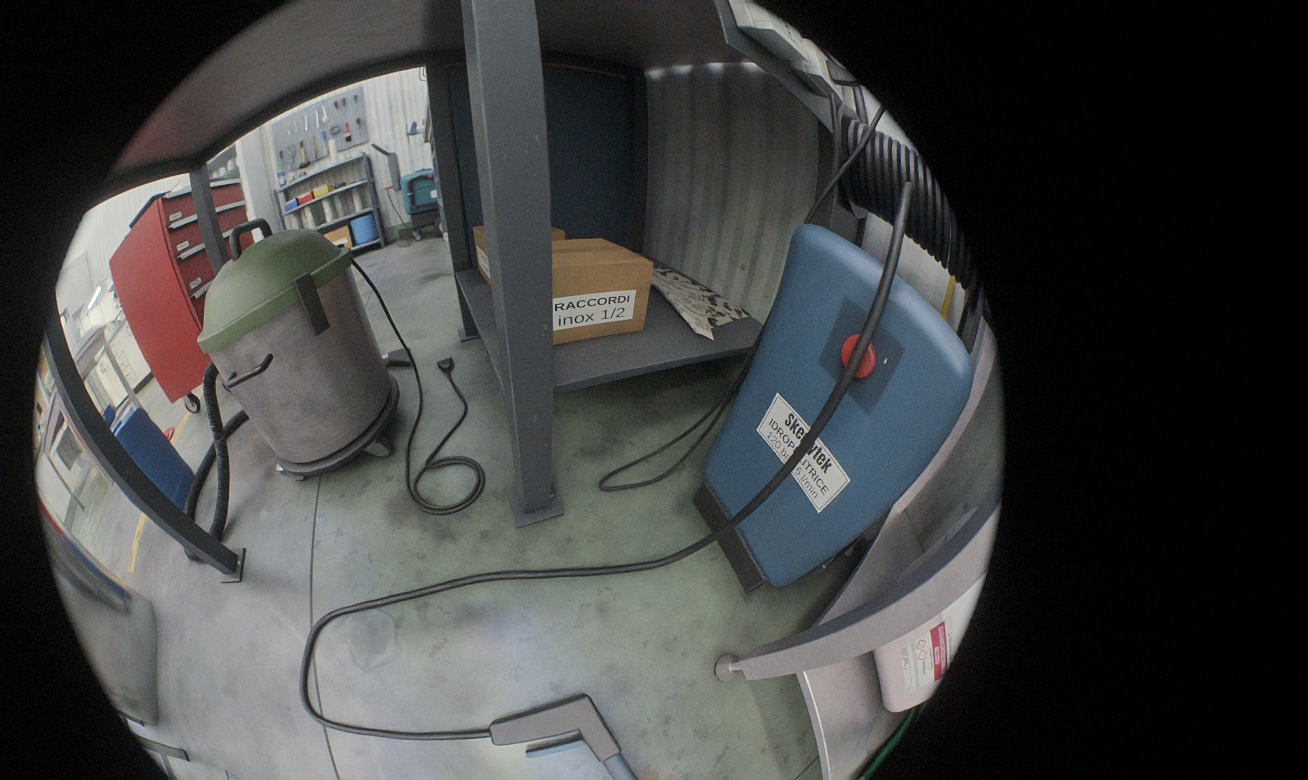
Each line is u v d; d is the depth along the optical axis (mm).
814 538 219
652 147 588
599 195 743
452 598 408
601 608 384
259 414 393
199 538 328
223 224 632
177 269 433
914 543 152
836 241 123
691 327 476
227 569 382
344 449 522
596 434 606
